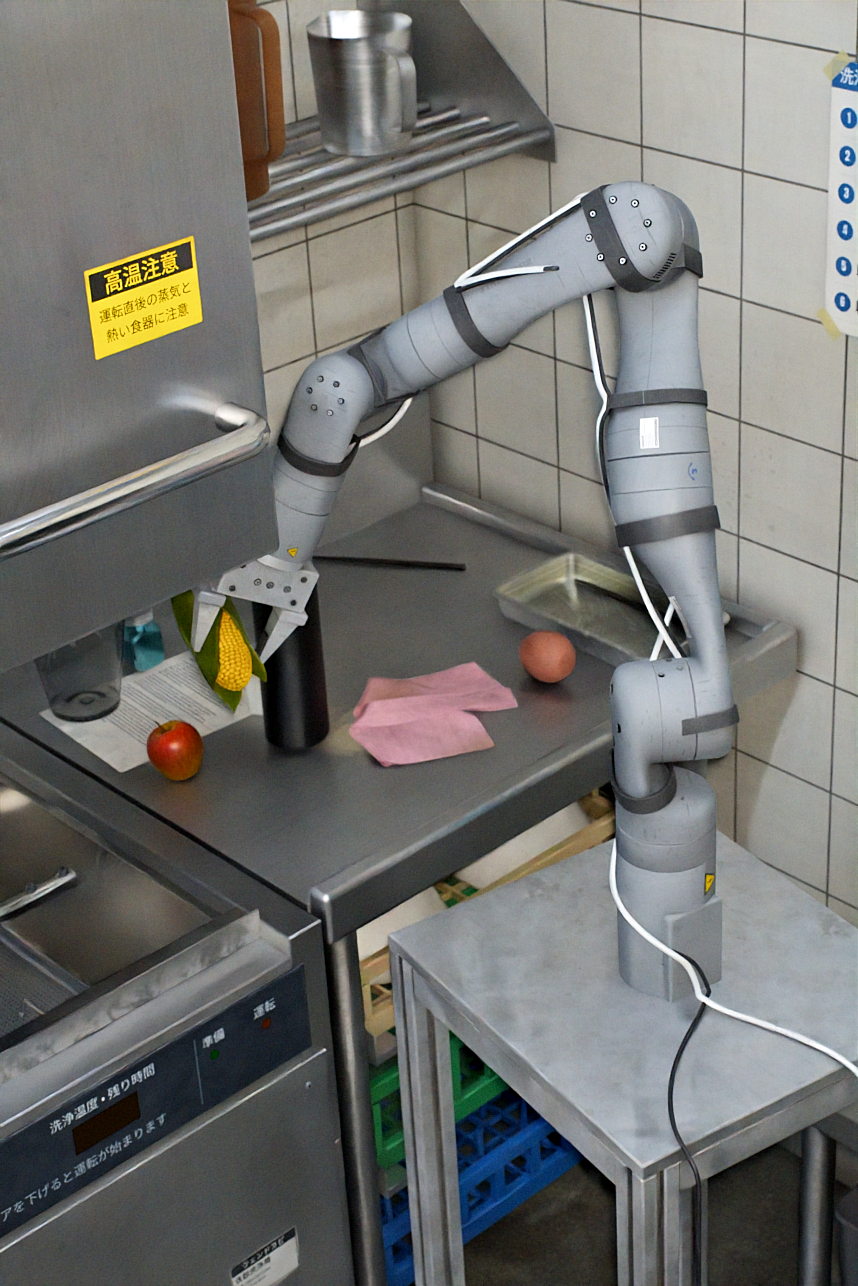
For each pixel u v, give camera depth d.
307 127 2.752
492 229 2.869
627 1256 2.025
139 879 2.423
